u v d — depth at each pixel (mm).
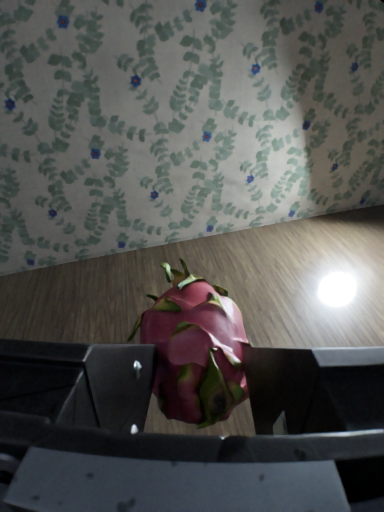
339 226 507
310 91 383
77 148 372
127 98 346
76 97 331
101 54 307
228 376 133
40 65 299
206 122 386
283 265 439
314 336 338
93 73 319
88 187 410
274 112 395
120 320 381
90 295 421
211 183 448
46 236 446
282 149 435
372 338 326
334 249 459
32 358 52
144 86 341
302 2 305
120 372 76
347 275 411
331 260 439
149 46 312
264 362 94
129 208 446
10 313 404
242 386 139
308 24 324
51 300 419
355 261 433
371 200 543
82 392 51
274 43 334
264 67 352
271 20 316
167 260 470
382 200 549
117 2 275
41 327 380
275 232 507
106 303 407
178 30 307
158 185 432
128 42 305
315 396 52
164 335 153
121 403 76
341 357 51
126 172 408
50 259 475
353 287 392
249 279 421
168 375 139
